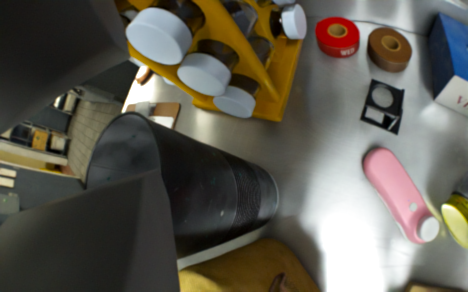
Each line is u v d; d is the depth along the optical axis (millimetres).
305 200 236
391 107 165
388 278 160
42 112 2809
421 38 181
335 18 232
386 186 167
